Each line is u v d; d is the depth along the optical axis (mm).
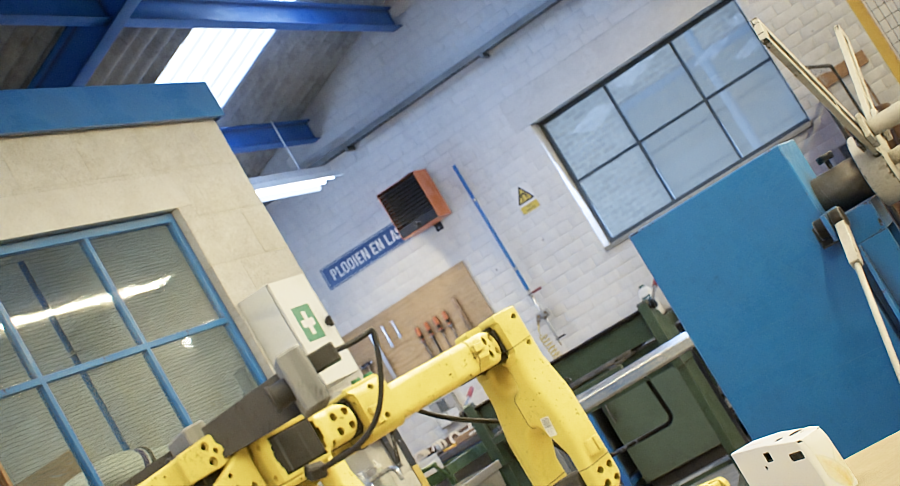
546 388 1056
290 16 9460
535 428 1077
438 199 10771
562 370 8247
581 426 1054
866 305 3315
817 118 9942
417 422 11192
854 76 3663
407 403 989
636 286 10494
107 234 5289
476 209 10843
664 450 9923
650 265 3474
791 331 3378
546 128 10768
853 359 3337
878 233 3318
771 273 3379
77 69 7716
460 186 10866
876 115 3225
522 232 10744
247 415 907
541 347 10786
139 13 7904
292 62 10354
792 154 3414
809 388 3378
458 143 10836
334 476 1195
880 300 3333
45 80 7790
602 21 10370
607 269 10553
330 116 11166
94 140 5463
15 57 7545
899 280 3314
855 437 3355
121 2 7582
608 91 10574
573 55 10467
